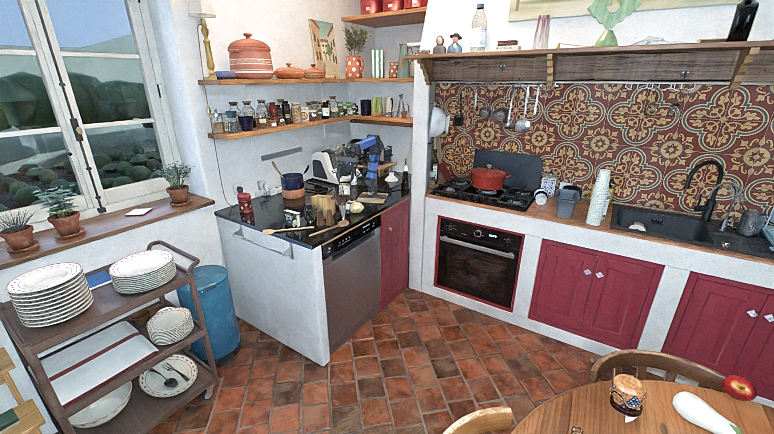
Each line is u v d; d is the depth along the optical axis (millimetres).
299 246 1923
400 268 2845
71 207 1713
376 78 2911
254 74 2126
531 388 2017
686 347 1962
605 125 2346
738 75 1467
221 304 2099
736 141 2006
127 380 1534
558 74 1894
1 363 1430
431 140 2924
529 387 2024
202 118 2147
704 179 2140
